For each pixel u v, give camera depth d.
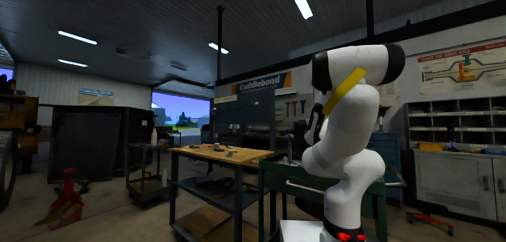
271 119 1.409
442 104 2.116
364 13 5.854
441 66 2.173
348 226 0.463
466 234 1.509
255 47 8.384
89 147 3.032
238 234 0.973
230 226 1.447
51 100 11.009
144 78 13.785
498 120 1.839
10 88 4.424
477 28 1.998
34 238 1.456
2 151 1.788
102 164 3.012
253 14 5.864
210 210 1.721
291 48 8.495
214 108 1.885
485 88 1.939
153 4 5.419
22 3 5.374
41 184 2.798
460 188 1.706
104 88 13.292
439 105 2.132
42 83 10.725
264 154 1.239
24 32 7.036
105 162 3.026
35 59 9.849
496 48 1.901
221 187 1.445
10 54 9.154
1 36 7.312
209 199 1.169
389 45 0.346
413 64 2.350
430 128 2.012
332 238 0.477
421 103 2.218
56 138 3.066
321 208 1.714
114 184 2.798
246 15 5.956
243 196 1.260
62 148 2.965
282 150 3.657
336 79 0.374
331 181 0.810
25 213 1.871
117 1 5.284
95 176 2.961
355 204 0.467
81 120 3.095
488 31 1.945
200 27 6.680
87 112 3.199
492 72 1.910
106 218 1.770
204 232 1.366
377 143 2.129
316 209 1.770
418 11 5.592
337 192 0.499
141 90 15.511
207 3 5.371
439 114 1.970
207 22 6.358
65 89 11.533
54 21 6.266
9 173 2.169
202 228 1.419
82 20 6.241
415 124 2.268
